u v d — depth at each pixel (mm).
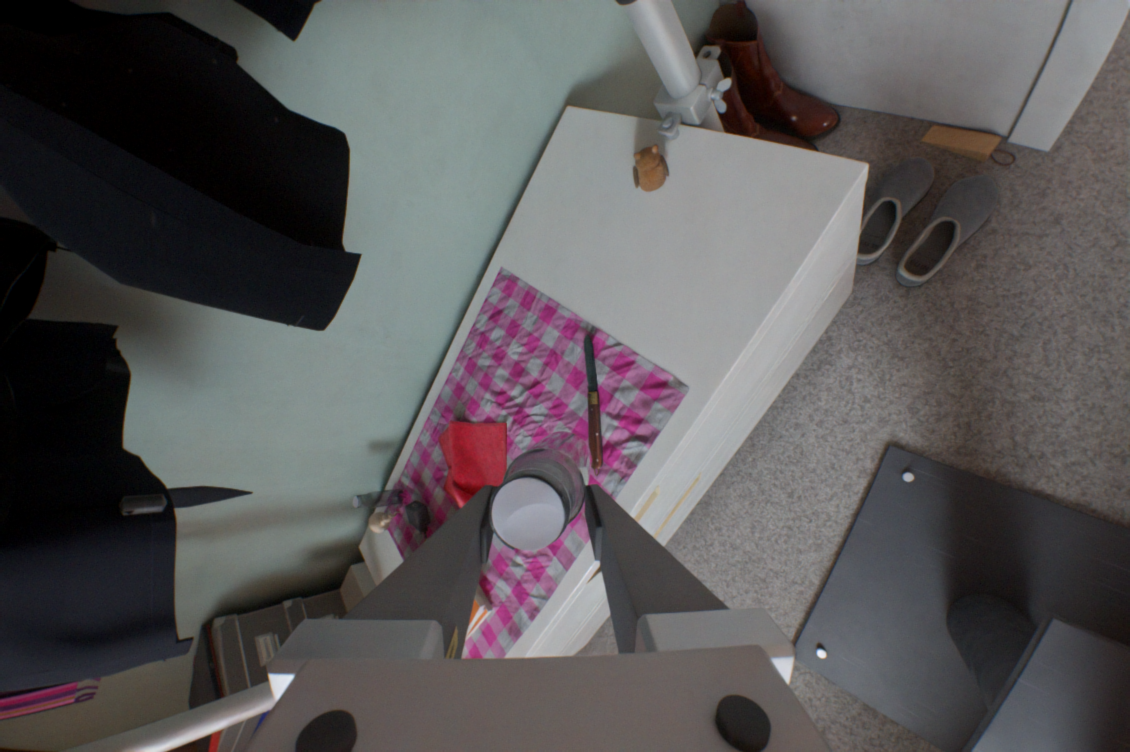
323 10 419
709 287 463
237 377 580
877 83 752
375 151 541
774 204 426
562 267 611
